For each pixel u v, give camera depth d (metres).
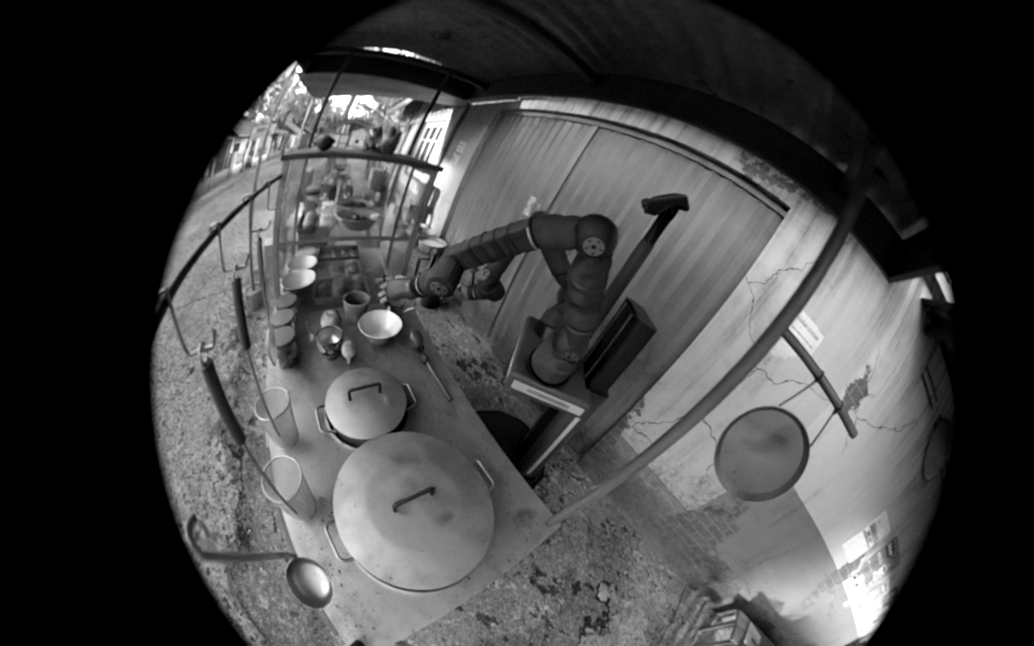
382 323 0.774
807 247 0.724
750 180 0.818
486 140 1.997
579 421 1.079
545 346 0.821
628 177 1.312
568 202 1.643
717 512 1.309
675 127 0.932
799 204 0.667
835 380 0.756
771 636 0.862
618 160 1.306
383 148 0.478
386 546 0.329
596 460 1.868
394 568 0.311
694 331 1.324
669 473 1.510
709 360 1.241
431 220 2.798
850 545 0.569
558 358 0.766
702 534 1.390
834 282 0.664
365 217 0.668
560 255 0.965
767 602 0.989
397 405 0.590
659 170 1.168
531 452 1.277
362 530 0.323
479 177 2.158
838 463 0.748
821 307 0.755
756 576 1.094
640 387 1.610
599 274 0.503
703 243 1.163
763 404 1.071
